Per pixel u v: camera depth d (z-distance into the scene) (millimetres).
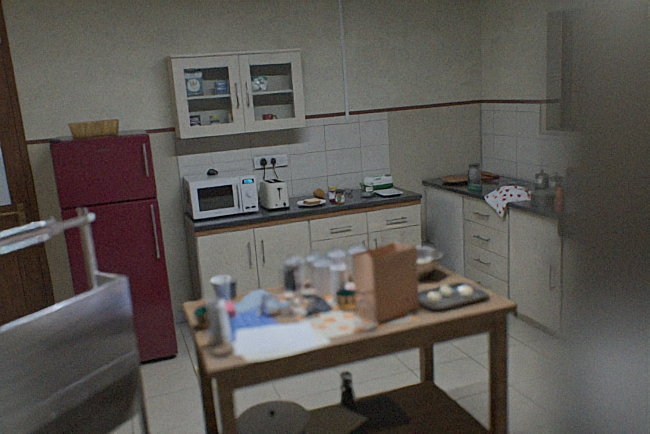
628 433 244
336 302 2449
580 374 266
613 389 249
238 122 4211
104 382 2211
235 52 4104
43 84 4020
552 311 270
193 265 4388
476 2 4966
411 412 2730
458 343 3941
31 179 4098
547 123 4447
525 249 3981
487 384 3399
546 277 3820
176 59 3997
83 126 3698
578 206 253
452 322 2239
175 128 4323
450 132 5112
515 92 4717
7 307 4205
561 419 279
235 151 4524
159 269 3845
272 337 2171
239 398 3444
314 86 4642
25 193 4105
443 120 5068
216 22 4314
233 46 4384
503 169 4987
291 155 4675
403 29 4798
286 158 4632
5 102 3964
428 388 2928
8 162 4035
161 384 3678
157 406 3422
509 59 4730
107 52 4113
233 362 2002
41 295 4262
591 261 250
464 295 2406
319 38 4585
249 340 2164
